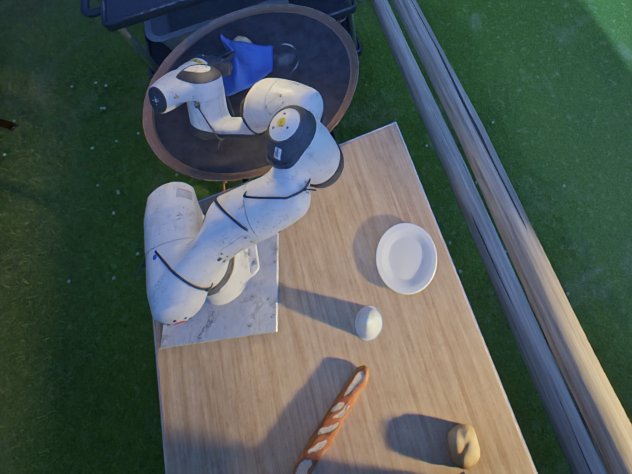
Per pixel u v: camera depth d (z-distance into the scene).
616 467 1.027
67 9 2.692
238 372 1.146
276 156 0.932
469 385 1.121
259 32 1.623
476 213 1.680
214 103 1.226
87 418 1.699
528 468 1.040
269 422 1.094
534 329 1.500
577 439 1.345
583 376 1.105
